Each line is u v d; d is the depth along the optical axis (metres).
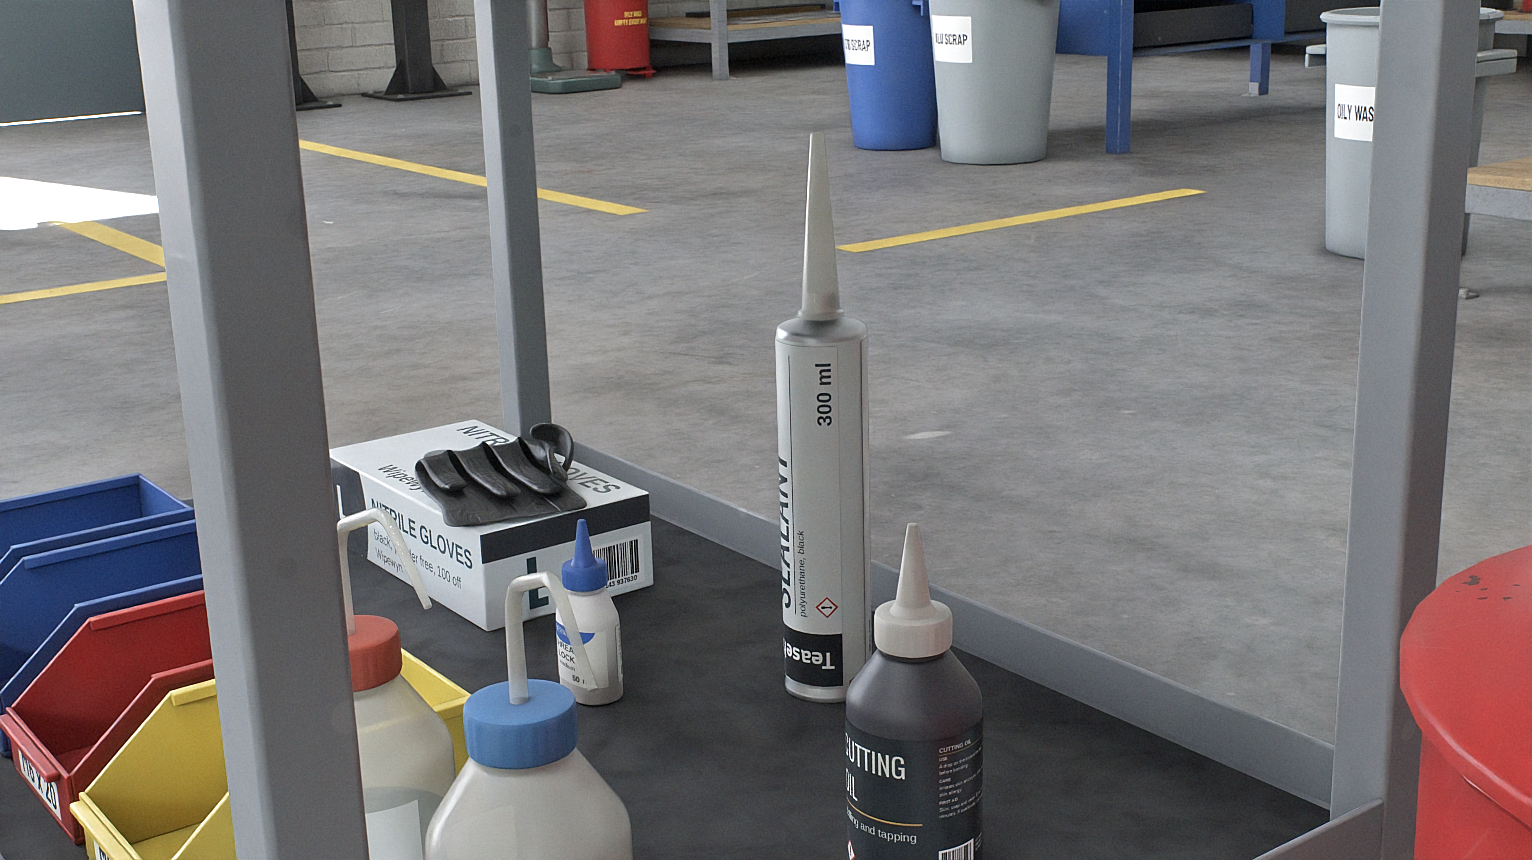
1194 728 0.963
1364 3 5.309
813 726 0.997
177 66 0.445
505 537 1.135
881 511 1.975
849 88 4.852
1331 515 1.918
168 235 0.472
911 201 3.998
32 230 3.978
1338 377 2.456
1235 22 4.991
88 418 2.447
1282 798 0.902
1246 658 1.568
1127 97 4.595
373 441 1.329
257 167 0.461
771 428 2.300
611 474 1.408
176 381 2.629
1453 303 0.791
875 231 3.649
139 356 2.788
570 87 6.584
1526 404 2.302
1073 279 3.135
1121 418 2.296
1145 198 3.937
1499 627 0.559
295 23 6.609
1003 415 2.326
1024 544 1.860
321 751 0.505
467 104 6.323
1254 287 3.027
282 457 0.481
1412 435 0.793
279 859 0.505
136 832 0.884
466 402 2.468
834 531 0.998
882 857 0.799
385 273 3.376
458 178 4.555
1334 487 2.007
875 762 0.789
